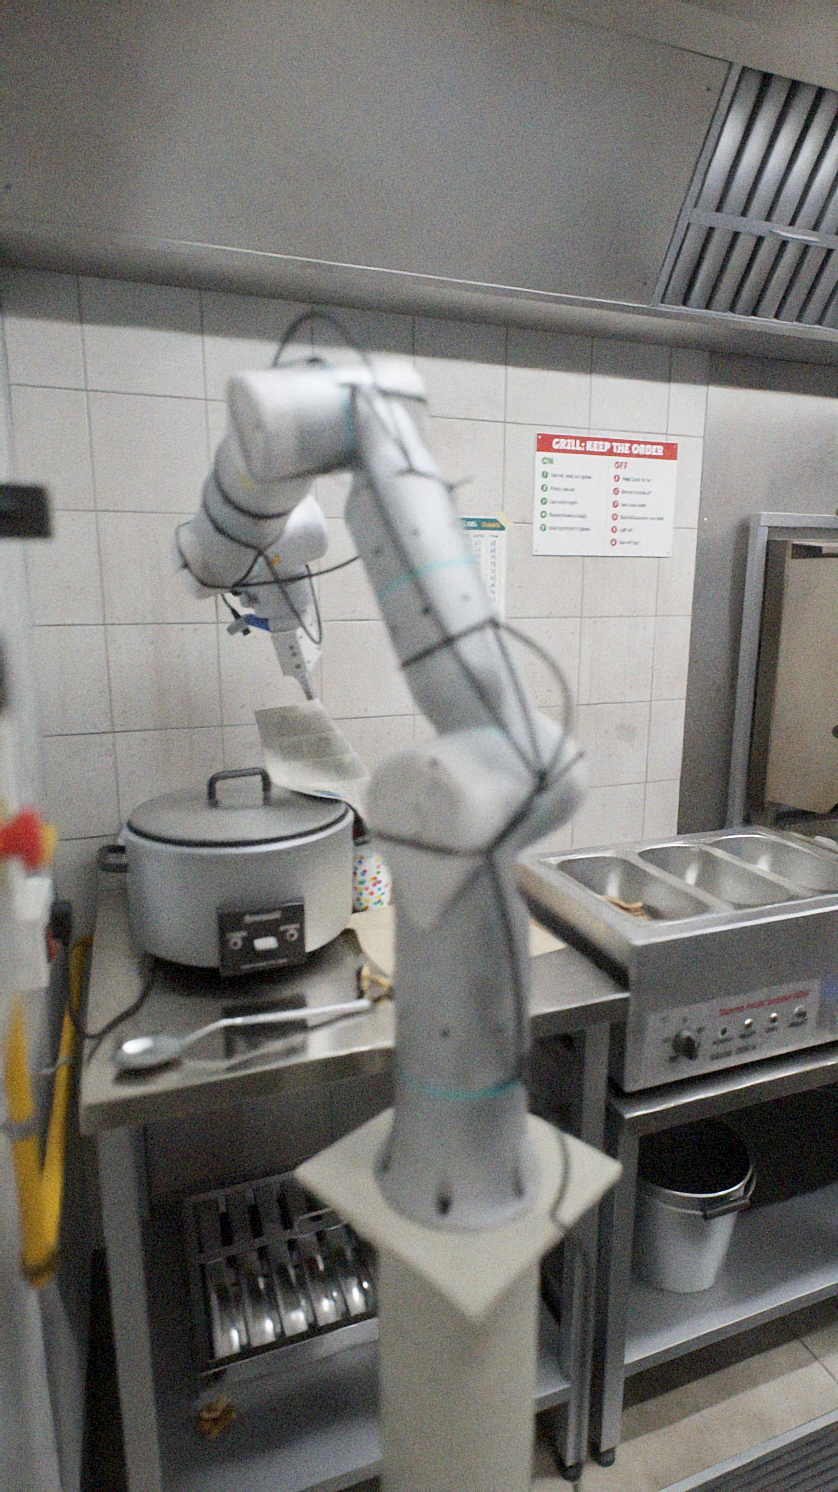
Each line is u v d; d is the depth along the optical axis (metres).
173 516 1.455
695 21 1.227
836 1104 1.984
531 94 1.234
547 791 0.671
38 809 1.309
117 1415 1.436
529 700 0.731
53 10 1.022
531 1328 0.757
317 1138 1.807
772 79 1.318
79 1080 1.593
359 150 1.218
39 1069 1.113
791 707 1.864
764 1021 1.277
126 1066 0.940
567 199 1.350
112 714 1.486
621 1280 1.280
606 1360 1.304
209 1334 1.375
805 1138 1.862
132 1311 0.993
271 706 1.583
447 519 0.725
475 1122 0.686
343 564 1.021
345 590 1.590
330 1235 1.530
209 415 1.443
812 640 1.803
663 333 1.638
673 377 1.751
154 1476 1.049
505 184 1.308
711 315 1.568
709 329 1.612
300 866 1.157
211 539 0.982
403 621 0.718
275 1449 1.192
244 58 1.107
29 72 1.054
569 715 0.623
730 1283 1.476
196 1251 1.491
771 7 1.256
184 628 1.498
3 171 1.114
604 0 1.176
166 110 1.121
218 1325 1.344
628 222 1.405
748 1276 1.491
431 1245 0.674
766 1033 1.284
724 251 1.490
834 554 1.874
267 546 0.977
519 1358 0.742
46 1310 1.020
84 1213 1.568
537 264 1.408
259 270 1.310
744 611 1.892
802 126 1.415
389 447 0.744
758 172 1.428
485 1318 0.710
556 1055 1.367
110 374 1.377
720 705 1.962
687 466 1.806
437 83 1.190
